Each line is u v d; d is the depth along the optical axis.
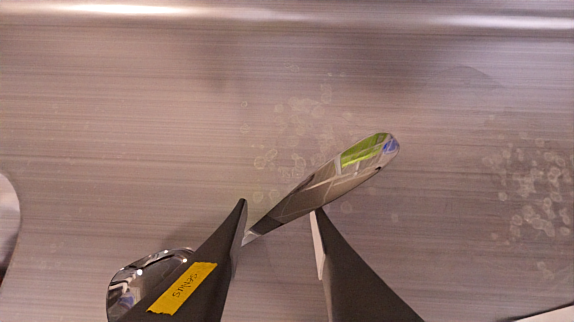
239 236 0.111
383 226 0.164
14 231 0.374
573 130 0.185
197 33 0.223
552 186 0.171
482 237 0.160
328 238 0.105
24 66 0.213
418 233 0.162
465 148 0.182
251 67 0.209
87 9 0.222
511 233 0.161
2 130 0.193
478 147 0.182
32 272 0.158
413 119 0.190
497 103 0.194
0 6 0.224
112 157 0.183
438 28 0.217
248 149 0.184
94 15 0.224
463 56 0.210
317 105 0.196
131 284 0.151
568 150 0.180
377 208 0.168
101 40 0.222
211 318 0.072
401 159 0.179
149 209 0.170
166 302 0.072
